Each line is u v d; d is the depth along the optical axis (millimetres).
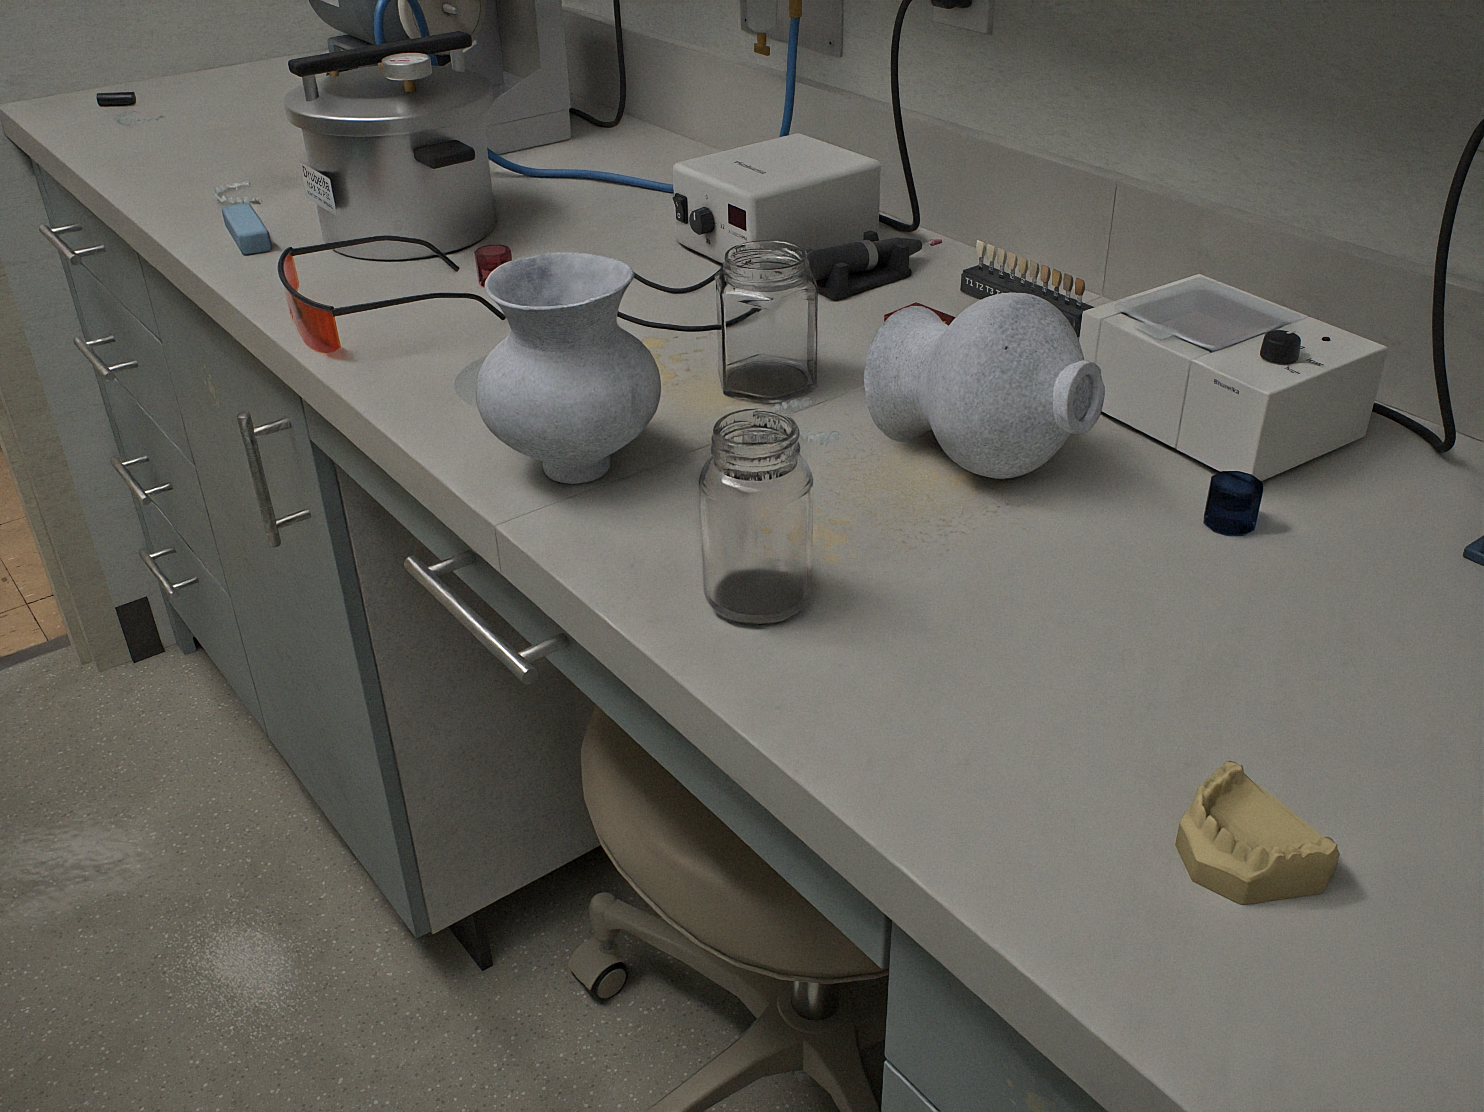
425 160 1196
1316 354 901
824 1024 1401
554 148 1551
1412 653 750
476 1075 1537
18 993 1643
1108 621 779
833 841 665
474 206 1281
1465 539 844
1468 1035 544
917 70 1276
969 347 849
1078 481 911
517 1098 1512
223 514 1606
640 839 1135
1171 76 1063
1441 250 848
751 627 780
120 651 2172
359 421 1020
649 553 846
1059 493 899
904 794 664
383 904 1751
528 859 1624
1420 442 948
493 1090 1521
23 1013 1618
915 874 620
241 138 1604
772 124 1445
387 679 1382
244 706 2089
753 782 711
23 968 1675
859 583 815
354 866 1807
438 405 1020
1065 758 684
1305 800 656
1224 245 1057
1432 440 939
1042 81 1164
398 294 1200
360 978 1653
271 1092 1523
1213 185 1067
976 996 650
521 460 948
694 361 1076
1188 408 913
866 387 916
